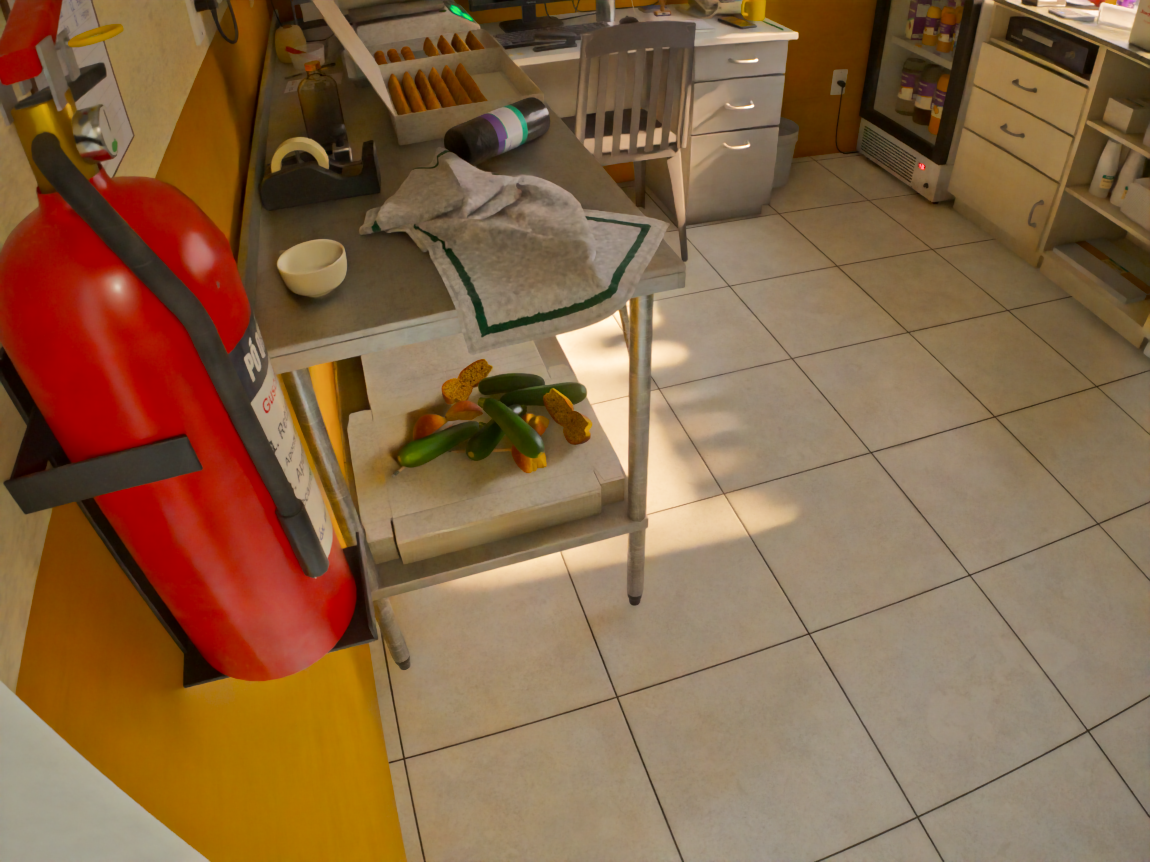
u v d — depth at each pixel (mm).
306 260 1089
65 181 288
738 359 2370
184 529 422
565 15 2719
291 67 1972
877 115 3278
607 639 1656
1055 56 2375
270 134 1574
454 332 1049
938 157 2974
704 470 2024
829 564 1786
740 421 2161
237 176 1294
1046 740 1427
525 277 1074
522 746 1477
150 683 483
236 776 598
